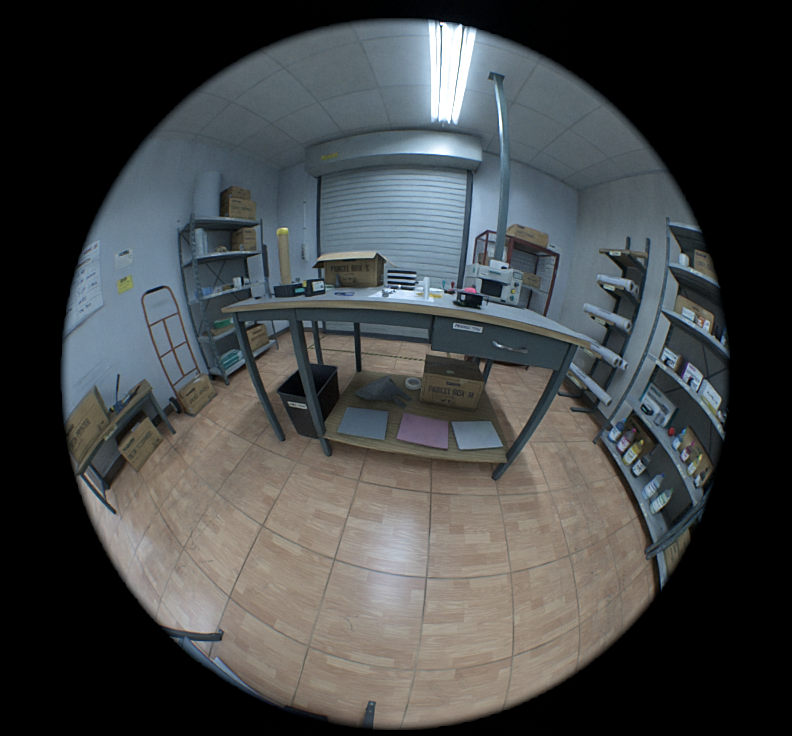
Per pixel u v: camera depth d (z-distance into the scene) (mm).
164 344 819
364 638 243
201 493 541
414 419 973
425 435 877
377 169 1460
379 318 511
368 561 519
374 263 786
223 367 1391
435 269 2038
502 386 1684
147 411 636
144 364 610
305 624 246
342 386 1558
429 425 937
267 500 661
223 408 1138
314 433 1012
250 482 713
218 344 1516
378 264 818
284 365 1823
